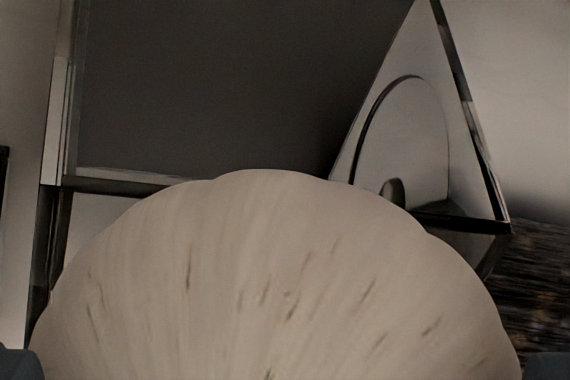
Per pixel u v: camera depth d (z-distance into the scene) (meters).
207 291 0.097
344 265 0.098
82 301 0.104
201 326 0.096
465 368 0.099
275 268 0.097
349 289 0.097
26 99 0.236
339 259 0.098
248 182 0.106
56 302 0.108
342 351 0.095
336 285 0.097
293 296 0.096
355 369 0.095
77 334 0.102
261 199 0.103
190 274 0.099
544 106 0.252
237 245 0.099
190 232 0.102
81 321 0.103
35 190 0.260
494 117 0.253
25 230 0.272
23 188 0.259
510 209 0.282
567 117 0.255
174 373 0.095
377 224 0.103
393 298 0.098
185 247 0.101
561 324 0.259
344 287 0.097
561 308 0.260
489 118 0.254
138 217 0.107
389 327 0.097
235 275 0.097
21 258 0.282
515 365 0.107
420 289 0.100
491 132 0.258
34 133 0.245
